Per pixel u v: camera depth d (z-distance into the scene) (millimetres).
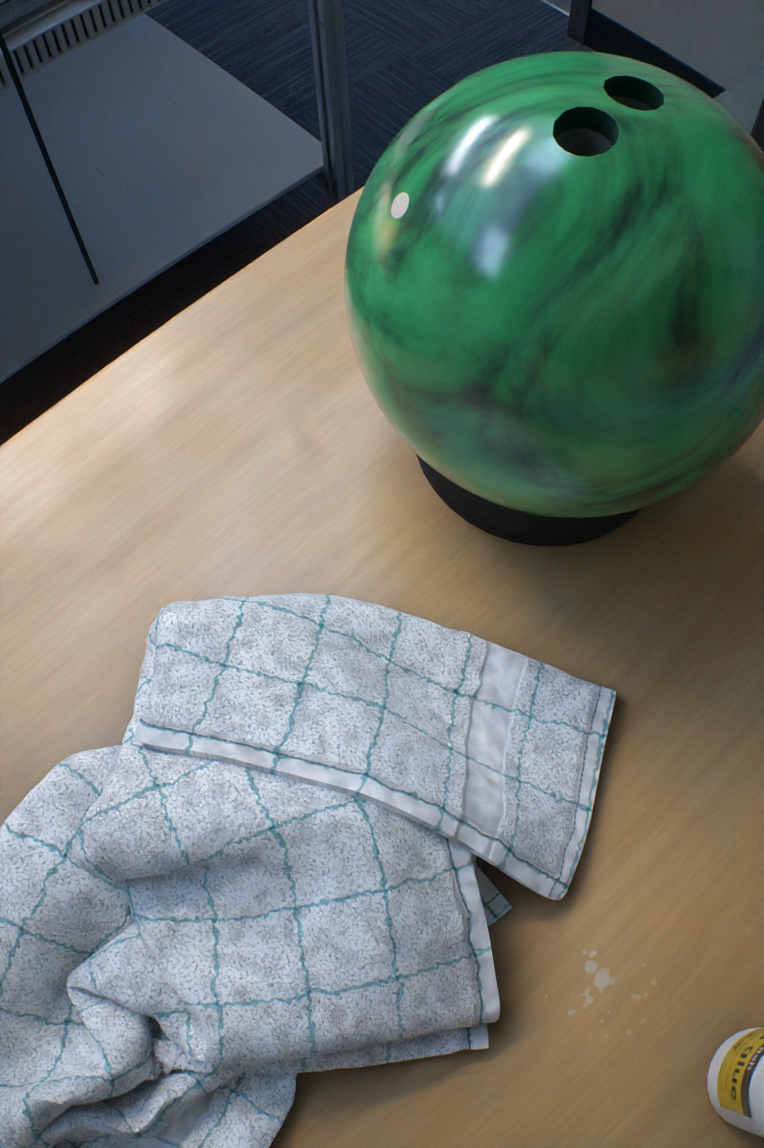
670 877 444
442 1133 397
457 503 521
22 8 940
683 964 426
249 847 387
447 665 481
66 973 411
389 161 385
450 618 503
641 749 471
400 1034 388
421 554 519
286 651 447
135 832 385
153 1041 397
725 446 389
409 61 2018
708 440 376
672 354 342
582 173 330
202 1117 397
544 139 336
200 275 1756
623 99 362
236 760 406
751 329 351
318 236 616
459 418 379
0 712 484
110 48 1725
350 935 386
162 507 533
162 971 387
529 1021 418
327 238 615
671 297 334
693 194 331
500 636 498
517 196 336
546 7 2110
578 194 330
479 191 342
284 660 444
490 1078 407
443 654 482
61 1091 367
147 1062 387
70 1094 365
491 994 402
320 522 528
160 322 1711
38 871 404
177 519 530
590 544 519
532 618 502
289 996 381
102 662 495
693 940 431
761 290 348
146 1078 387
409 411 400
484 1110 401
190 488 538
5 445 553
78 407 563
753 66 1738
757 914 434
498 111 349
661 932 433
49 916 402
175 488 538
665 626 499
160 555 521
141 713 447
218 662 438
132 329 1706
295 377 569
